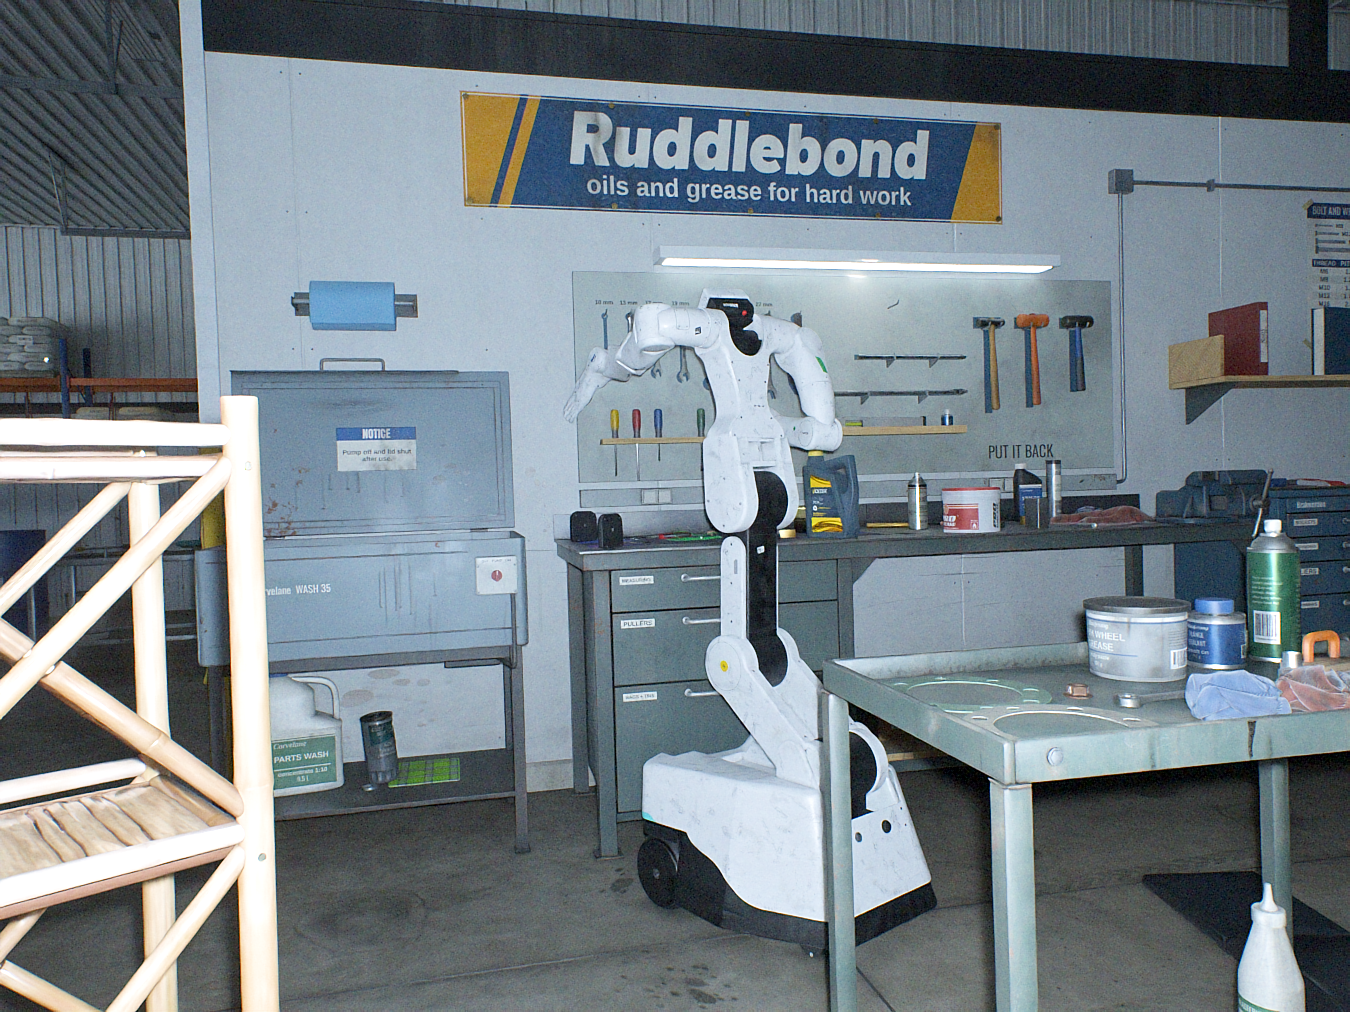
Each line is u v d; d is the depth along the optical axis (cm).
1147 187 406.5
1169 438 410.8
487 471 342.5
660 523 357.4
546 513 352.5
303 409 330.4
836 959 136.2
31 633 627.7
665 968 220.3
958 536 306.0
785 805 223.9
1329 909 242.1
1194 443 413.6
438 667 344.8
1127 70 401.0
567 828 312.1
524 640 290.0
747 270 368.2
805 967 218.9
